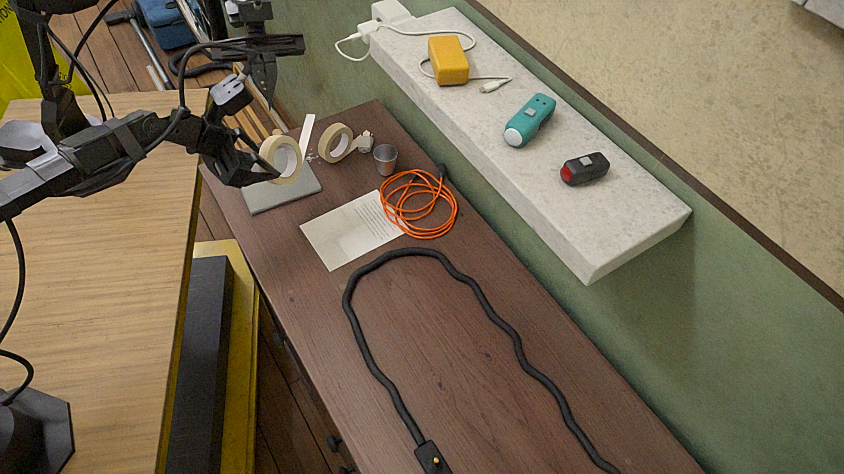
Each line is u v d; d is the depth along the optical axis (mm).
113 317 949
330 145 1072
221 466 1395
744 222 566
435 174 1116
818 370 566
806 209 503
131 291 982
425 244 1007
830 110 449
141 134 679
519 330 908
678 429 824
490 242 1016
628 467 782
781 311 574
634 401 842
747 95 505
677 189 624
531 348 889
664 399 822
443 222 1040
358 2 1156
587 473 775
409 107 1163
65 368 890
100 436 828
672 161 613
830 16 397
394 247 1000
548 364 873
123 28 2780
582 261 575
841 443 580
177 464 1301
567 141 672
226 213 1032
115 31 2762
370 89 1312
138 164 1170
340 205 1055
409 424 793
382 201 1056
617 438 806
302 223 1025
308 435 1595
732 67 506
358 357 867
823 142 465
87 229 1061
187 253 1050
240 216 1029
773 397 634
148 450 819
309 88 1771
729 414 712
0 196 590
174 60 2594
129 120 667
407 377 850
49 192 622
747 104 509
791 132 484
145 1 2585
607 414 827
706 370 714
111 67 2586
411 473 765
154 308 963
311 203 1055
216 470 1357
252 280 1735
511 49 776
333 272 962
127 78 2541
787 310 567
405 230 1024
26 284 982
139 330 937
